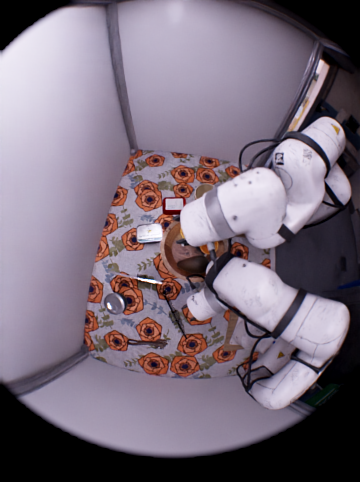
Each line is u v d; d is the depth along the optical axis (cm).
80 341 38.6
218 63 32.0
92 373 27.1
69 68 17.3
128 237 60.4
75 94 25.1
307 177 14.1
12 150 14.2
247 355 39.8
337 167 16.6
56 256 32.6
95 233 55.0
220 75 36.7
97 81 30.6
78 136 33.8
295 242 138.8
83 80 24.8
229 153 73.9
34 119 16.7
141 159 77.8
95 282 52.3
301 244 137.7
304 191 15.4
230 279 21.6
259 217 16.2
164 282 53.8
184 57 31.9
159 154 79.4
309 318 9.8
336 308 7.5
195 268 48.4
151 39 24.7
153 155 79.1
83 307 45.3
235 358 39.8
